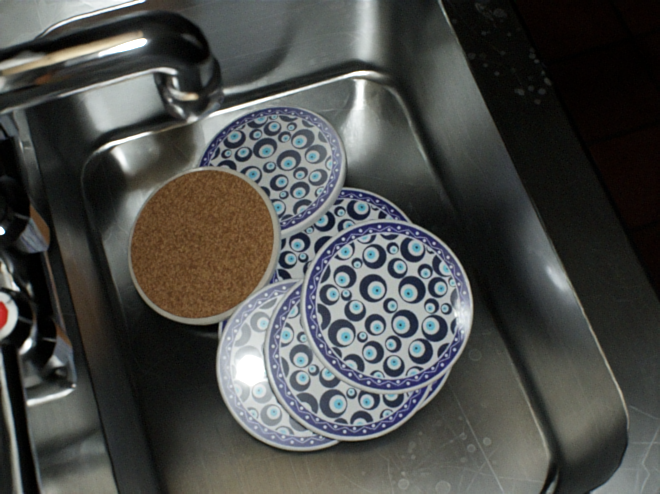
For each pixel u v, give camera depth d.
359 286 0.527
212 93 0.306
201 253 0.570
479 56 0.497
